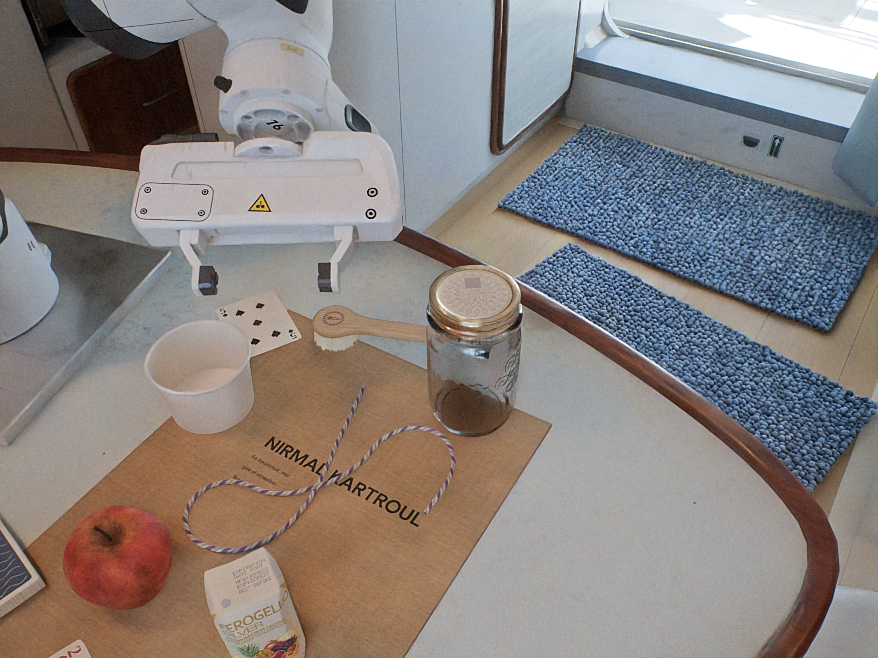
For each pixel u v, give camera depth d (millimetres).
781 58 2284
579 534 607
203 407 648
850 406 1606
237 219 570
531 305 791
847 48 2860
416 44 1635
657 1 3195
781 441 1545
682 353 1721
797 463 1505
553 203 2129
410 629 549
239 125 622
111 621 556
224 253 866
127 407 705
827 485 1483
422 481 640
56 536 606
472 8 1766
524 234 2062
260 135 626
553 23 2110
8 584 562
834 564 574
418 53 1654
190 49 1542
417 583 575
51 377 709
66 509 628
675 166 2267
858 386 1664
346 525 611
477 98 1949
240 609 456
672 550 596
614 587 575
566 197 2158
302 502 626
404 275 836
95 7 573
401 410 695
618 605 564
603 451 664
